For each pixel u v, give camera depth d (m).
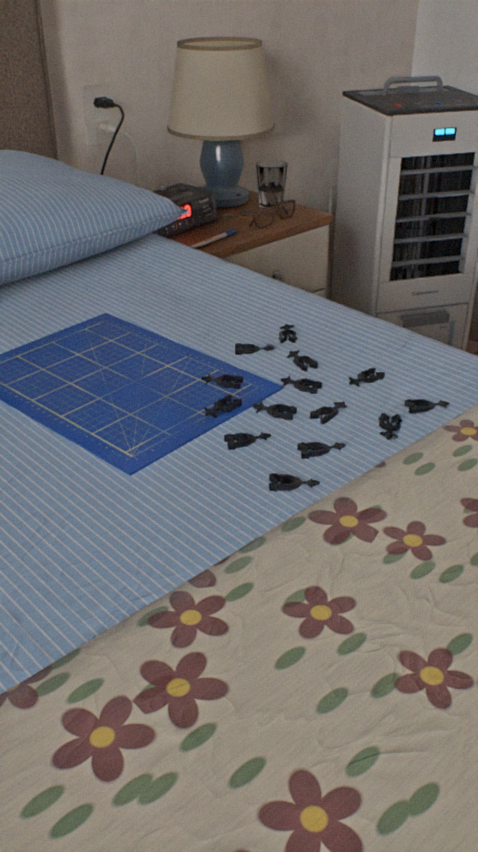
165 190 1.694
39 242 1.087
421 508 0.680
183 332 0.997
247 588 0.600
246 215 1.750
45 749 0.482
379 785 0.458
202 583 0.606
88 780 0.463
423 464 0.738
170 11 1.742
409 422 0.810
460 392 0.857
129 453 0.762
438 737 0.484
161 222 1.219
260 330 0.999
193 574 0.622
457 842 0.430
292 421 0.814
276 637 0.556
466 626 0.561
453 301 2.127
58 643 0.562
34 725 0.498
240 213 1.772
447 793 0.454
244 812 0.444
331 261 2.448
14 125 1.536
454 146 1.905
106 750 0.480
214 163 1.764
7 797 0.455
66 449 0.773
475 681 0.520
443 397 0.851
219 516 0.683
